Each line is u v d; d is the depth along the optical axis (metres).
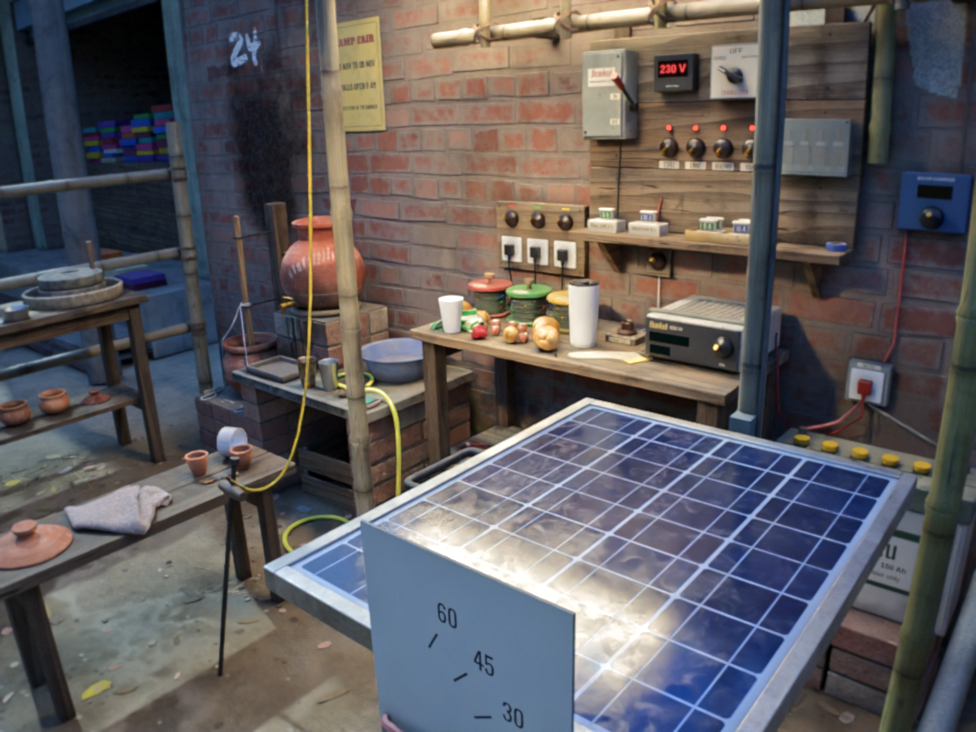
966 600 0.897
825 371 2.097
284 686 2.044
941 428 1.245
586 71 2.191
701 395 1.843
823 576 0.809
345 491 2.978
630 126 2.193
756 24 1.972
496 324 2.402
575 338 2.190
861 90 1.810
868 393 1.969
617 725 0.622
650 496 1.001
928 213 1.750
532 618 0.504
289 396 2.797
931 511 1.273
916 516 1.757
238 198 3.705
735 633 0.727
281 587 0.847
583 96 2.219
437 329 2.438
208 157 3.793
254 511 3.002
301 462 3.090
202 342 4.103
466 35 2.401
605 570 0.842
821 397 2.124
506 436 2.737
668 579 0.820
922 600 1.319
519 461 1.117
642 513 0.959
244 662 2.141
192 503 2.104
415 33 2.727
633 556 0.866
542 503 0.994
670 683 0.666
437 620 0.572
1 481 3.308
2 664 2.124
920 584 1.315
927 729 0.700
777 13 1.022
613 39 2.199
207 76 3.629
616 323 2.447
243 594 2.463
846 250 1.912
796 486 1.009
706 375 1.938
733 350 1.894
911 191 1.802
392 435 2.680
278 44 3.223
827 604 0.756
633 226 2.218
